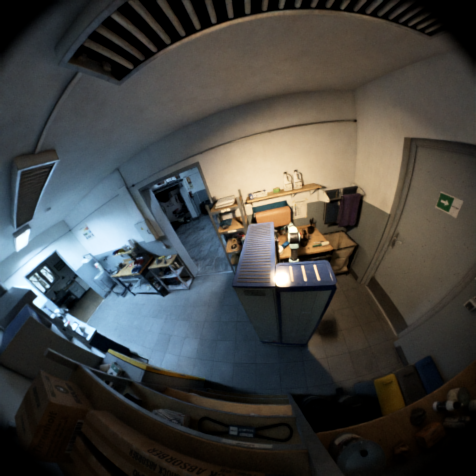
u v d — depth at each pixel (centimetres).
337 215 162.6
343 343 119.1
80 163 81.3
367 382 61.3
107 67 20.2
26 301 56.2
